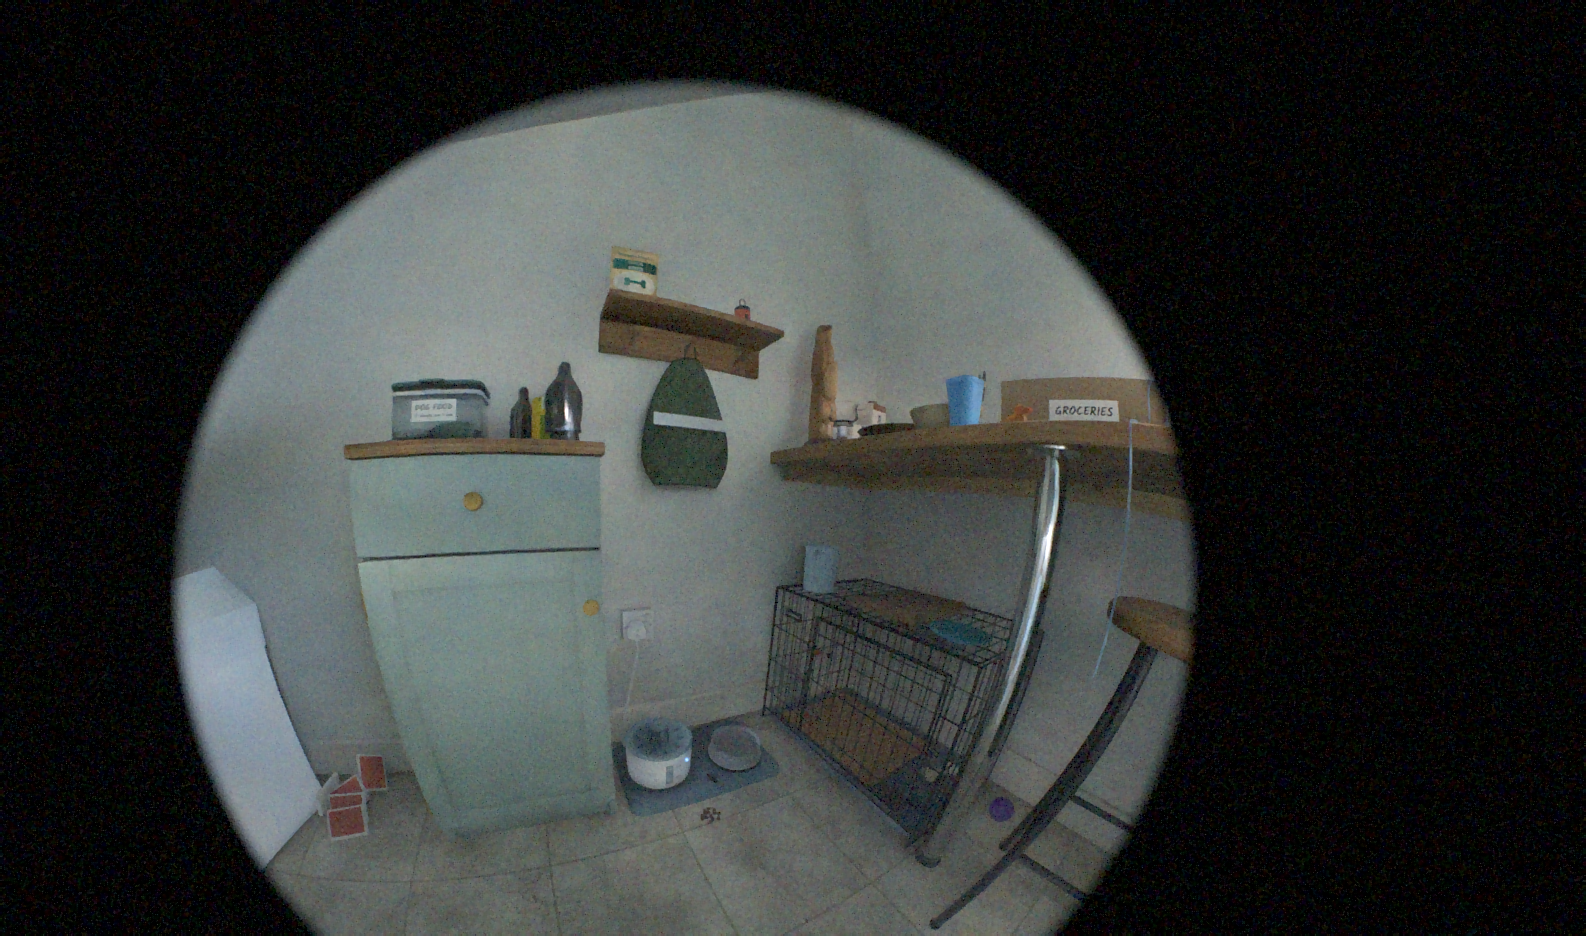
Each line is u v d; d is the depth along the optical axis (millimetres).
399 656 491
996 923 389
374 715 749
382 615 468
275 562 574
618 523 893
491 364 683
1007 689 470
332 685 689
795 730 1095
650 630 967
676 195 702
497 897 516
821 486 1119
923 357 922
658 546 951
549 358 729
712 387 897
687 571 1004
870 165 800
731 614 1100
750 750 995
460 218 537
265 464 513
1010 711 472
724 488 985
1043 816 338
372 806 651
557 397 535
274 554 569
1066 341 511
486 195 536
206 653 344
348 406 577
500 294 642
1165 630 204
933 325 858
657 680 1055
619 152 603
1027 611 440
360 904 398
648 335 784
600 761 686
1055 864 459
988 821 655
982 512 840
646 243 724
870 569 1245
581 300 715
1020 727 741
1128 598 332
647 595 974
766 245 836
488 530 507
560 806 676
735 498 1006
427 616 501
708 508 981
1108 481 459
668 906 544
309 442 555
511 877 567
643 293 696
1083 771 302
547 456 515
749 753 981
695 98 135
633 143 602
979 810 697
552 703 620
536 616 572
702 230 761
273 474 529
